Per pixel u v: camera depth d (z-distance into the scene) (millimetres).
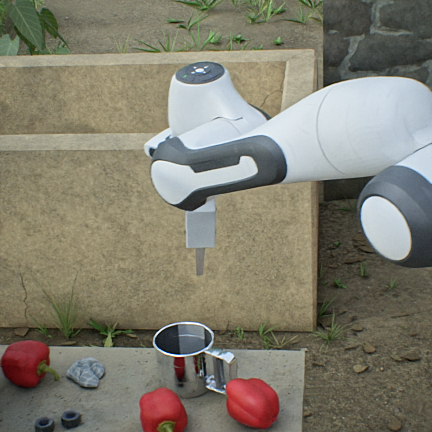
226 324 3313
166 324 3339
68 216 3195
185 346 1754
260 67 3815
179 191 1258
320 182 4367
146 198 3134
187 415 1640
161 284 3271
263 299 3253
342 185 4138
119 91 3924
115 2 7557
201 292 3267
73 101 3965
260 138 1128
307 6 6974
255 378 1614
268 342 3252
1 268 3312
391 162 1029
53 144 3107
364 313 3378
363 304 3430
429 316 3339
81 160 3100
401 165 965
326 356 3160
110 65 3879
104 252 3240
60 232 3225
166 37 6605
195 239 1459
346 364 3116
